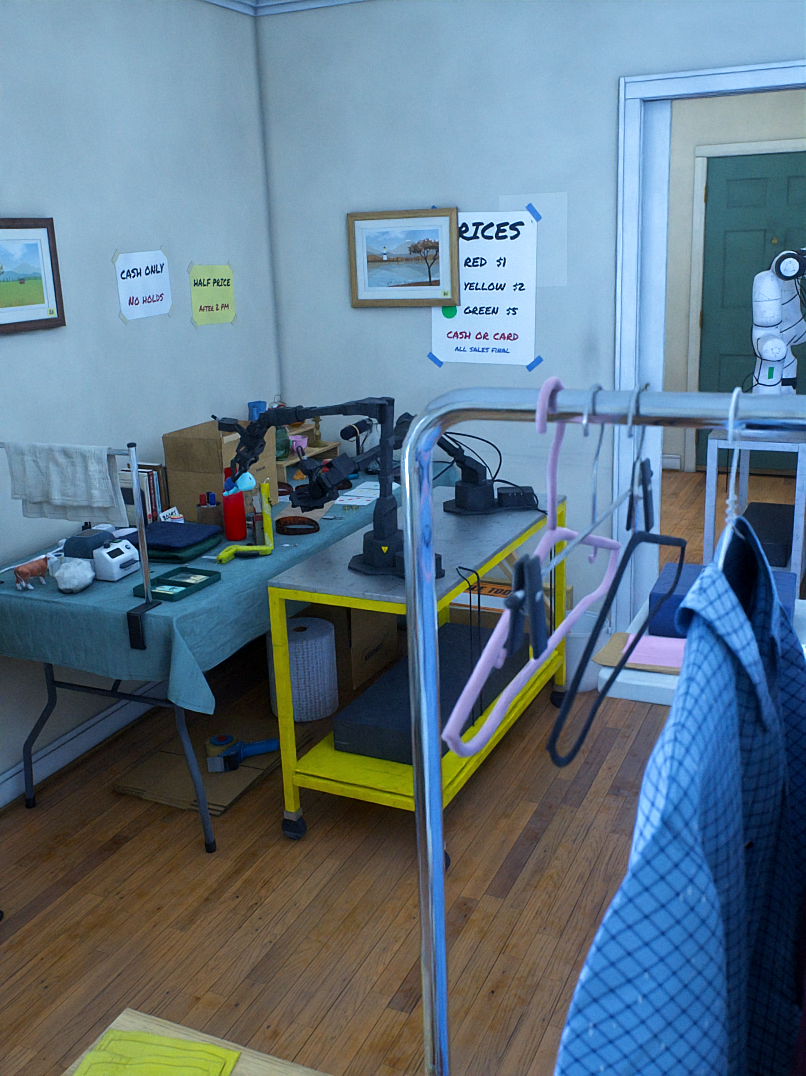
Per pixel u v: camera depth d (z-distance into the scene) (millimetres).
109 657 2698
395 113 3915
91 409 3384
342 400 4330
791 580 2364
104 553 2852
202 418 3940
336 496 3141
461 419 779
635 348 3774
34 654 2808
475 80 3760
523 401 751
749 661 657
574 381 3900
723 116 6442
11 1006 2336
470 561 2827
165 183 3634
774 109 6315
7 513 3091
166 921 2608
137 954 2491
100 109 3314
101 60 3300
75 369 3303
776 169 6397
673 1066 585
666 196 3634
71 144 3210
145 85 3499
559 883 2696
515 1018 2241
